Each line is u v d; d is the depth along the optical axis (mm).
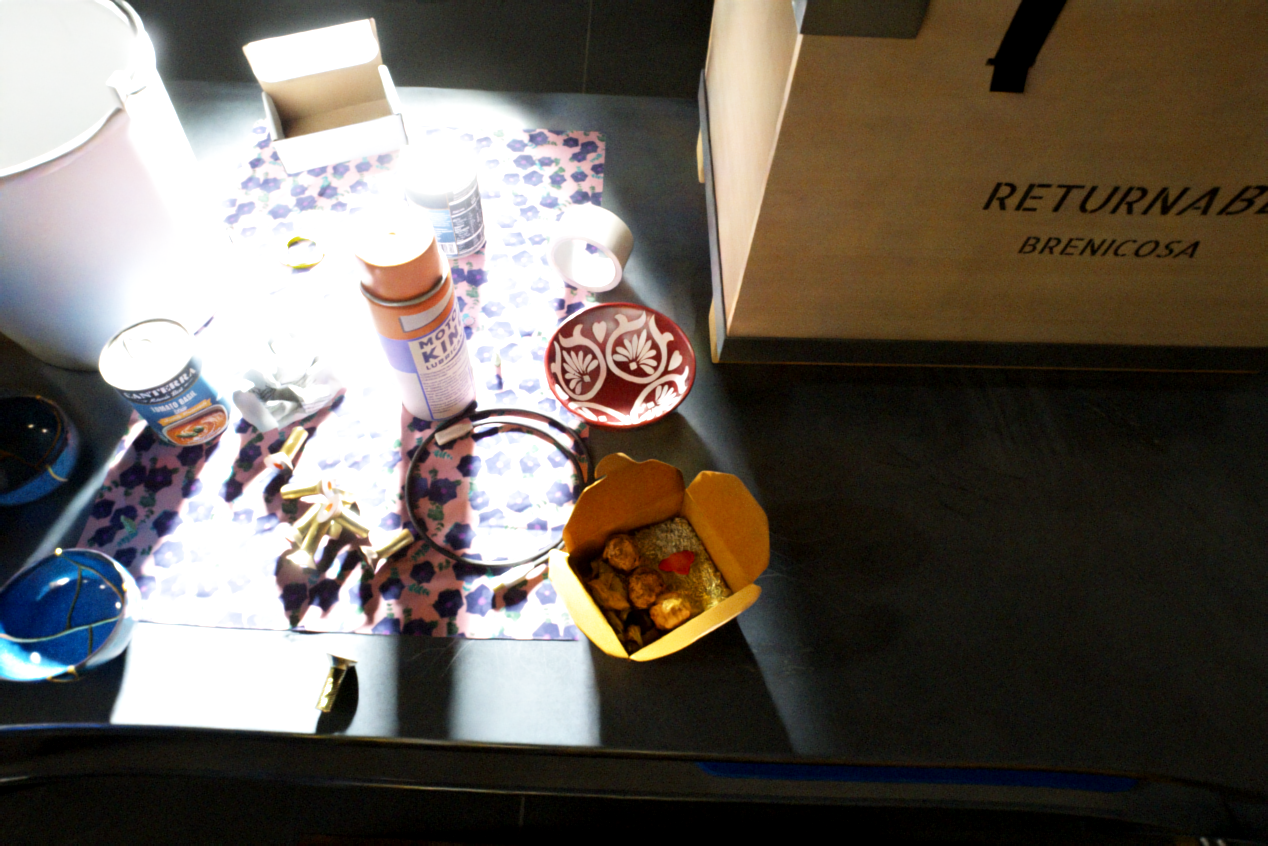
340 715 693
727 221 822
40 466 807
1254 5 510
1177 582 776
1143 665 731
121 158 715
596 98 1159
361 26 987
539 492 813
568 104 1150
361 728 688
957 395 890
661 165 1085
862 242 687
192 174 839
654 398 860
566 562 696
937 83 551
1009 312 768
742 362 903
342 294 948
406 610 744
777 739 690
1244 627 754
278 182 1049
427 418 848
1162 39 522
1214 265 708
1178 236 676
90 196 706
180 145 810
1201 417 881
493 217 1023
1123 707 710
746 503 690
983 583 771
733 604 667
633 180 1068
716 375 898
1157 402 891
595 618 664
